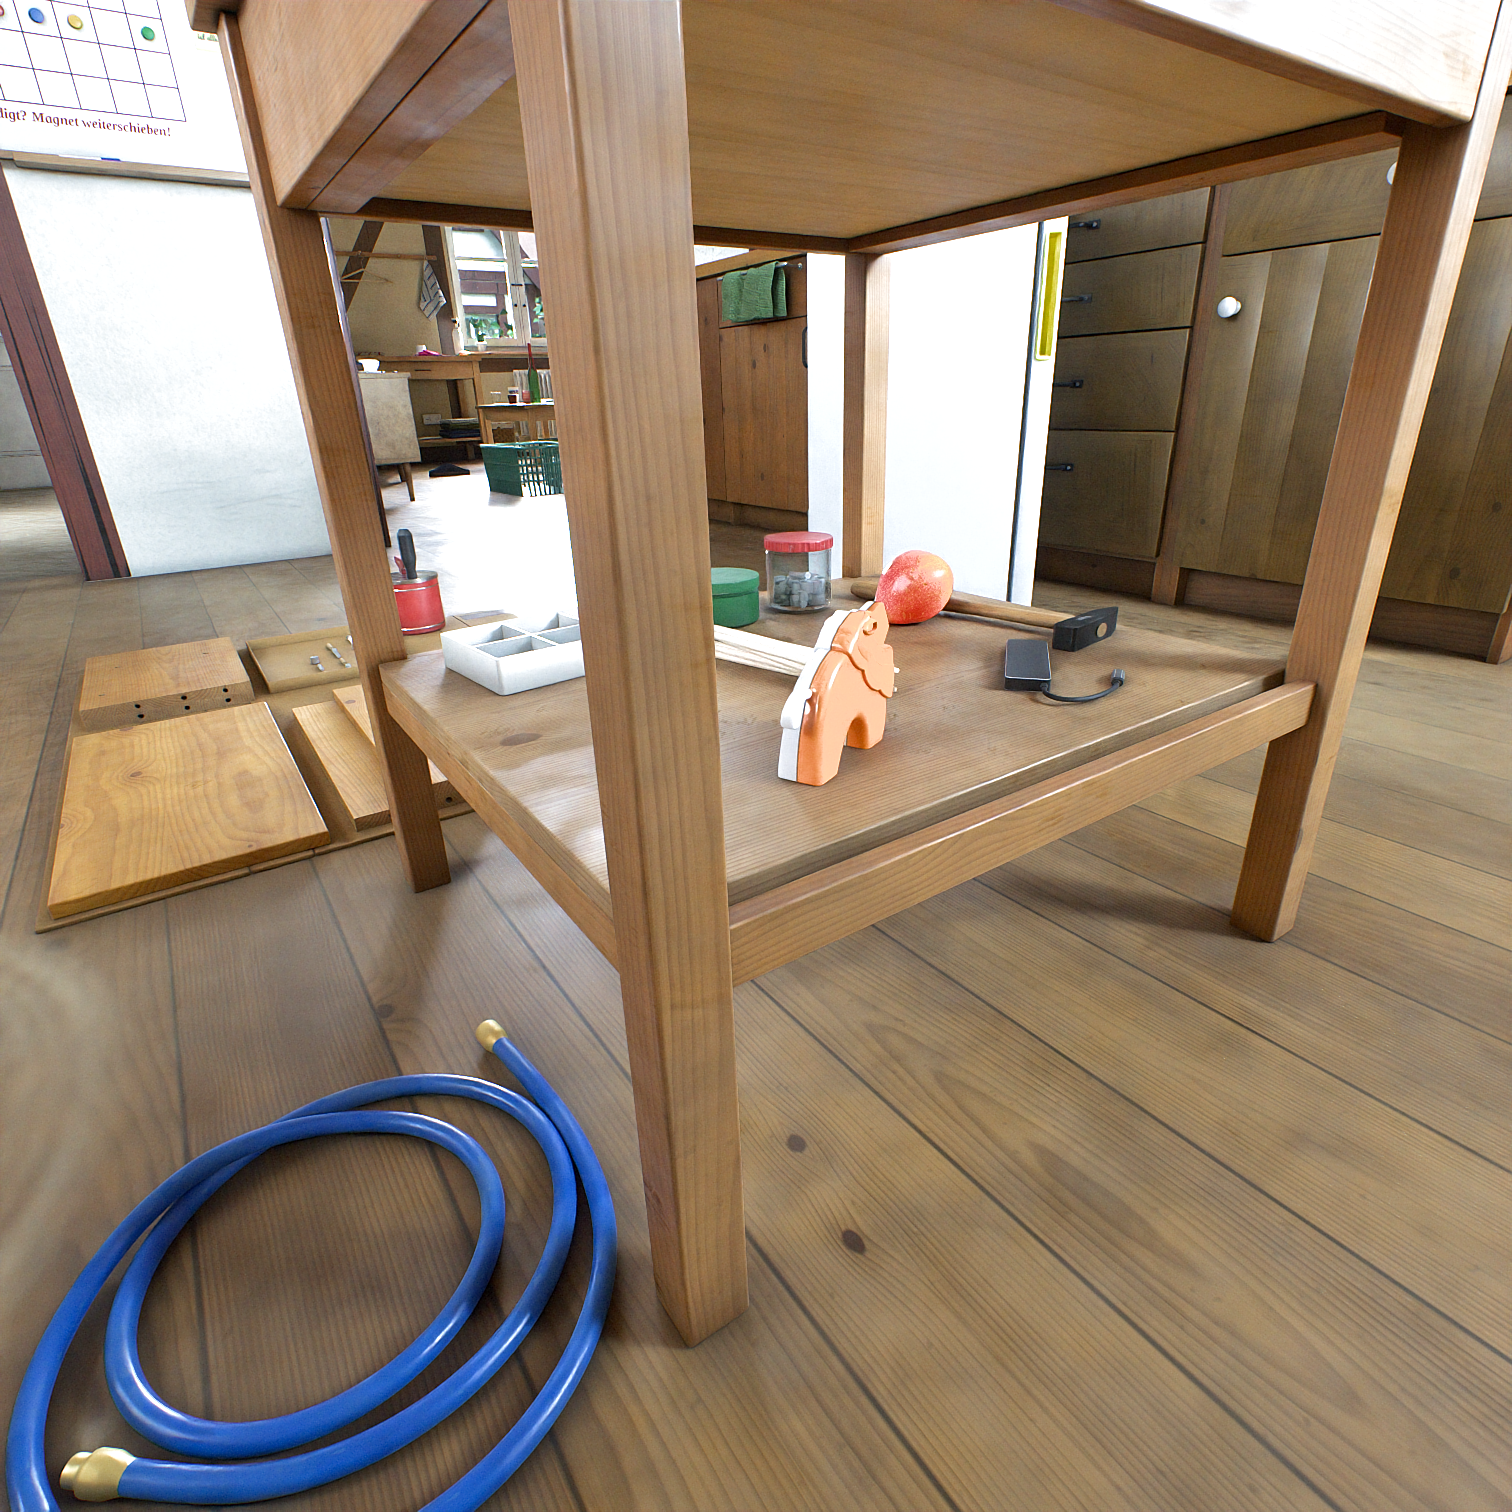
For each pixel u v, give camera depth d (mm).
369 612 784
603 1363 454
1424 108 499
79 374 2465
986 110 524
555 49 242
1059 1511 389
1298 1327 461
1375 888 851
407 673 769
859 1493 397
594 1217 521
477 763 576
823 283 1548
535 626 829
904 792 512
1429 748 1163
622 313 269
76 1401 444
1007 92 493
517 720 647
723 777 540
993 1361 449
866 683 556
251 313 2646
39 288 2363
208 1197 552
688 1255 432
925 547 1708
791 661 710
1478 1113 590
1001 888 871
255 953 806
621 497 288
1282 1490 393
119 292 2460
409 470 4457
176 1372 456
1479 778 1073
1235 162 621
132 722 1396
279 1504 400
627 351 274
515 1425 417
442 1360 458
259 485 2795
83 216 2370
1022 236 1484
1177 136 593
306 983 761
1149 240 1768
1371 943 769
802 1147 580
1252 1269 491
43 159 2240
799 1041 675
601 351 269
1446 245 560
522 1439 409
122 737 1286
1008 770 537
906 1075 638
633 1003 392
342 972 775
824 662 525
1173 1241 509
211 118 2449
